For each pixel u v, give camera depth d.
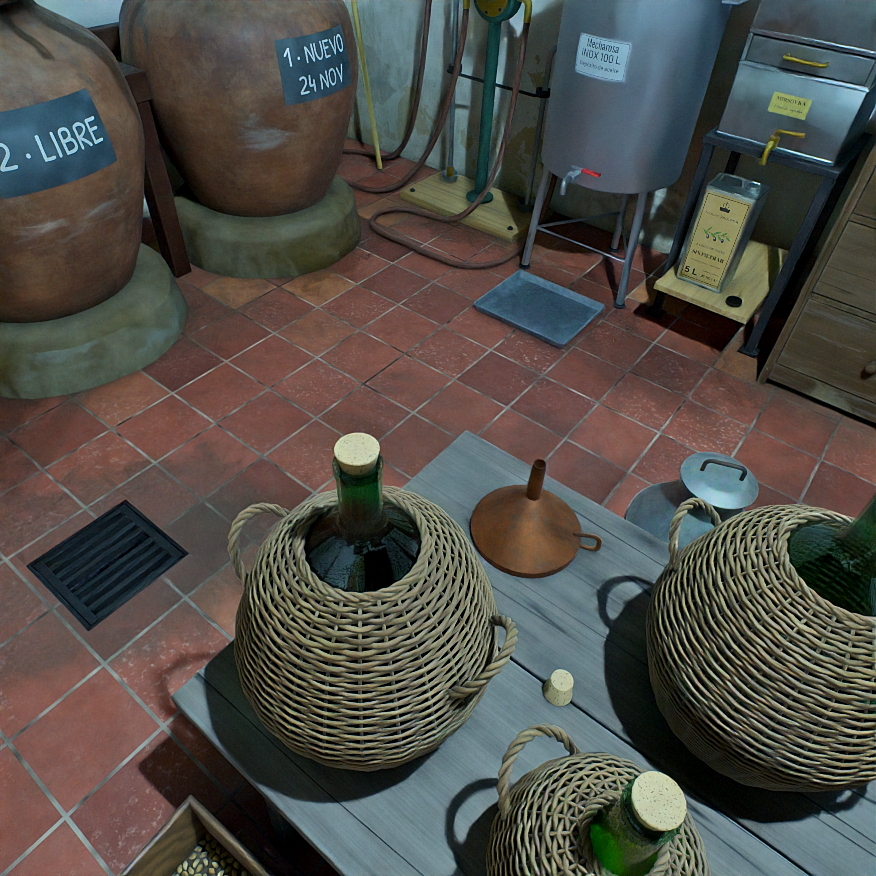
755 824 0.825
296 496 1.687
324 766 0.854
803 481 1.790
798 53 1.688
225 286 2.367
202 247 2.382
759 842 0.811
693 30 1.759
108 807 1.165
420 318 2.271
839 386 1.933
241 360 2.071
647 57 1.792
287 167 2.196
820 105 1.720
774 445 1.887
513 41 2.585
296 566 0.684
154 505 1.649
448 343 2.175
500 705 0.920
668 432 1.909
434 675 0.684
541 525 1.062
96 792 1.182
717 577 0.744
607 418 1.942
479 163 2.757
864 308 1.777
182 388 1.966
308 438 1.837
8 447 1.770
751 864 0.793
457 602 0.700
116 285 1.958
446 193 2.898
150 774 1.206
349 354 2.113
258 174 2.182
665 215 2.580
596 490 1.739
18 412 1.867
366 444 0.604
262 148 2.099
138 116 1.797
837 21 1.607
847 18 1.592
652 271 2.555
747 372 2.124
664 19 1.728
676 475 1.789
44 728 1.257
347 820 0.811
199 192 2.324
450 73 2.636
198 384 1.982
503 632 1.000
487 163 2.760
